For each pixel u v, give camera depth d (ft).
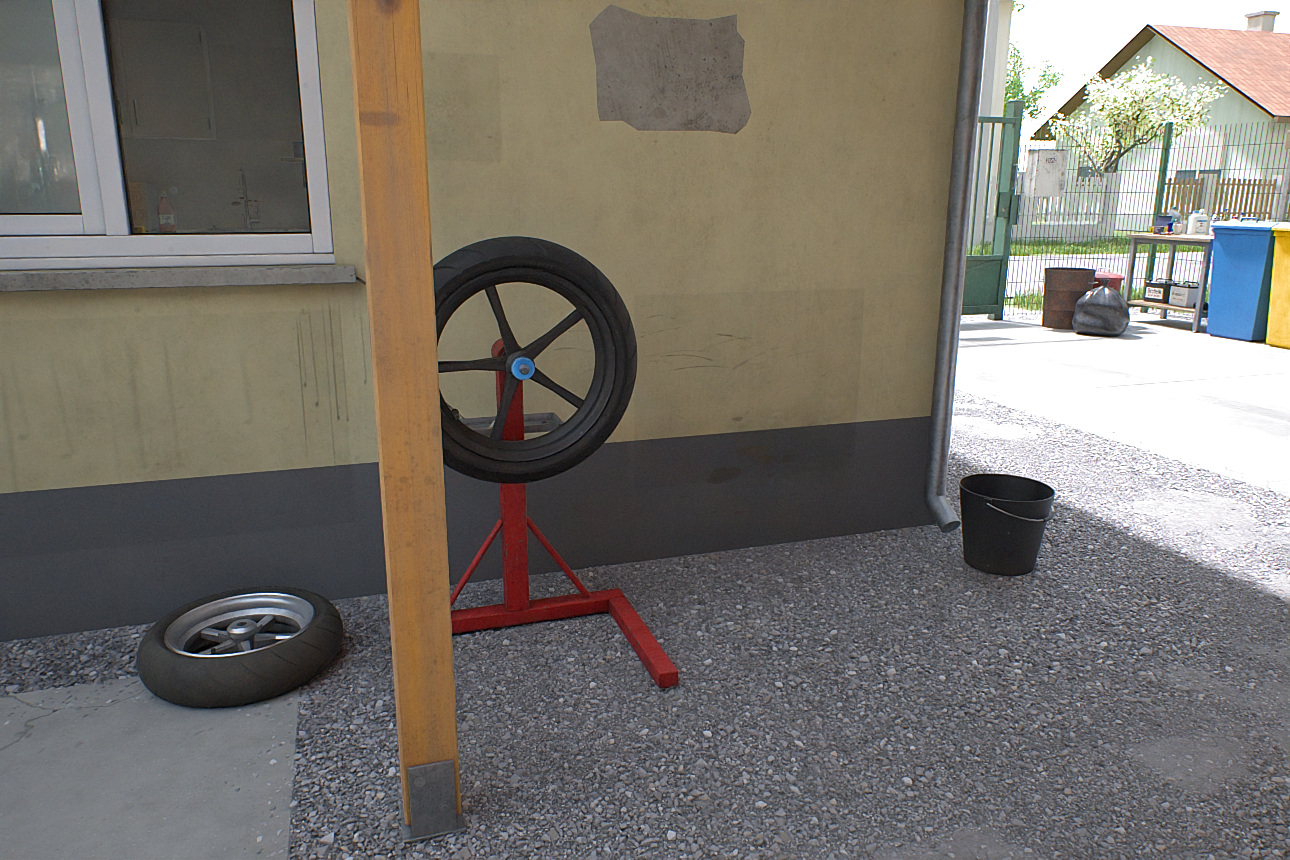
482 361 7.137
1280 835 5.538
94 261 7.393
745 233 9.112
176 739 6.459
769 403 9.640
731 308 9.252
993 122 25.620
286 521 8.349
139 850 5.377
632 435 9.231
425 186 4.641
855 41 9.010
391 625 5.153
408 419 4.886
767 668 7.495
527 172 8.307
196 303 7.699
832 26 8.899
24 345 7.374
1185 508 11.276
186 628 7.463
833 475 10.100
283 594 7.900
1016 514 9.005
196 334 7.754
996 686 7.204
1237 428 15.110
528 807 5.763
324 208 7.842
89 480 7.754
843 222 9.425
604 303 7.174
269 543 8.346
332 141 7.741
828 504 10.168
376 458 8.474
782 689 7.146
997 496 9.850
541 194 8.392
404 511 4.995
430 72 7.857
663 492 9.489
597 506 9.291
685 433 9.413
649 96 8.491
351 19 4.365
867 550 9.935
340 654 7.664
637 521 9.472
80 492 7.753
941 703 6.977
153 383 7.737
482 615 8.013
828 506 10.174
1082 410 16.302
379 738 6.498
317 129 7.683
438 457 4.985
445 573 5.151
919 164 9.546
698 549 9.778
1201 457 13.447
